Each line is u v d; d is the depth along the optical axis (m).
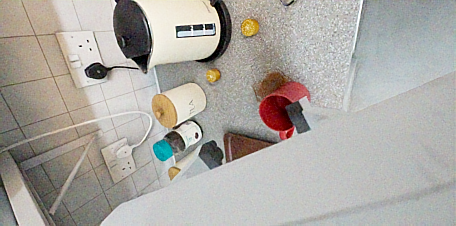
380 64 1.014
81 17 0.497
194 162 0.133
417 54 0.915
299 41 0.386
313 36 0.368
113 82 0.594
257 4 0.408
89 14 0.511
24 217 0.237
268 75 0.453
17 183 0.299
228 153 0.623
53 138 0.492
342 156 0.060
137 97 0.671
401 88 0.998
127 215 0.105
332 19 0.340
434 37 0.860
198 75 0.588
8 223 0.308
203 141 0.694
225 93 0.551
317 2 0.344
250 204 0.065
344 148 0.062
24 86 0.432
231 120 0.576
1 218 0.317
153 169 0.783
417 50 0.910
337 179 0.055
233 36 0.470
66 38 0.473
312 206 0.053
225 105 0.568
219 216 0.069
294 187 0.061
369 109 0.070
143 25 0.318
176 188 0.100
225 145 0.605
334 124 0.074
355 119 0.069
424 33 0.875
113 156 0.626
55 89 0.479
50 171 0.498
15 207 0.253
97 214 0.621
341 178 0.054
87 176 0.577
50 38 0.454
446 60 0.863
